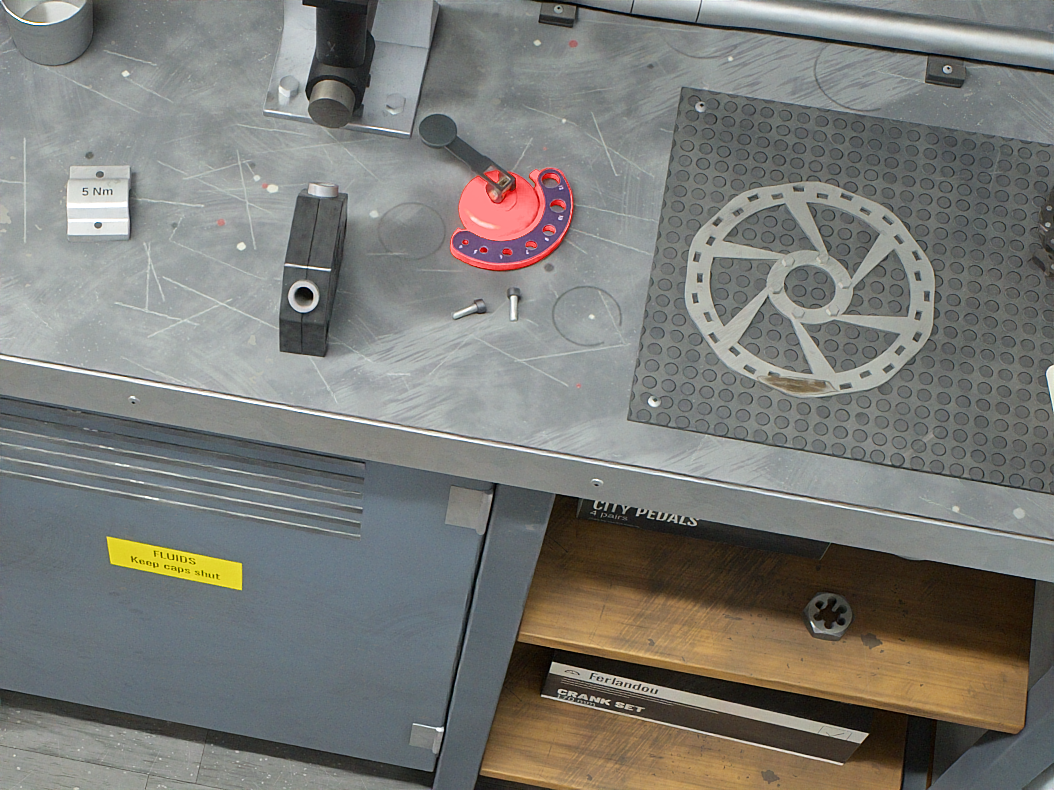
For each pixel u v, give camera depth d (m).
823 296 1.141
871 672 1.424
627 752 1.755
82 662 1.700
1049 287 1.140
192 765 1.941
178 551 1.424
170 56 1.218
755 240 1.156
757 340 1.132
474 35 1.219
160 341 1.145
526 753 1.757
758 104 1.191
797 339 1.131
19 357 1.145
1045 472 1.097
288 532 1.352
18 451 1.319
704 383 1.122
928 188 1.166
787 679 1.424
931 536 1.105
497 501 1.238
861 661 1.427
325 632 1.513
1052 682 1.367
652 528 1.463
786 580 1.452
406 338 1.142
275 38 1.221
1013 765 1.466
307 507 1.308
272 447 1.233
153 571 1.470
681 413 1.116
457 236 1.156
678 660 1.431
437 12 1.219
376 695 1.620
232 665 1.626
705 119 1.188
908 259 1.146
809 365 1.124
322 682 1.619
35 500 1.393
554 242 1.153
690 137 1.183
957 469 1.099
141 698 1.757
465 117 1.197
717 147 1.180
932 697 1.416
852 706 1.670
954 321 1.133
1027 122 1.185
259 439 1.170
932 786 1.634
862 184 1.168
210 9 1.231
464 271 1.157
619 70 1.206
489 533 1.285
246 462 1.261
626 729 1.763
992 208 1.160
